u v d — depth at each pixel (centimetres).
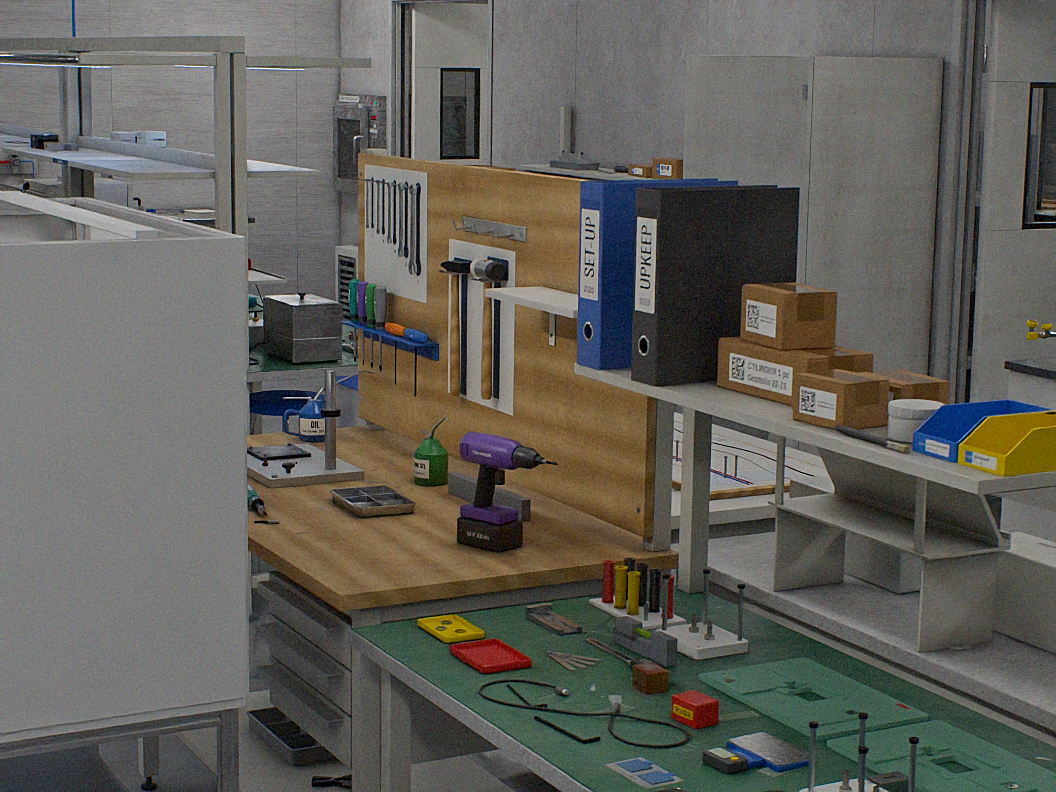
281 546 370.4
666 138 879.1
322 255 1222.1
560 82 961.9
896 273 712.9
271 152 1195.4
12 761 372.9
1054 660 323.2
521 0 992.0
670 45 870.8
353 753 350.6
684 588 361.4
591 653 323.1
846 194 696.5
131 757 496.2
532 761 276.9
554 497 399.5
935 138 711.5
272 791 421.2
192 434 316.9
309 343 620.8
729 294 321.5
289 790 421.9
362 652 330.4
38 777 364.8
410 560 361.6
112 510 312.5
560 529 387.3
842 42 760.9
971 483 249.9
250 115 1185.2
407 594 343.6
